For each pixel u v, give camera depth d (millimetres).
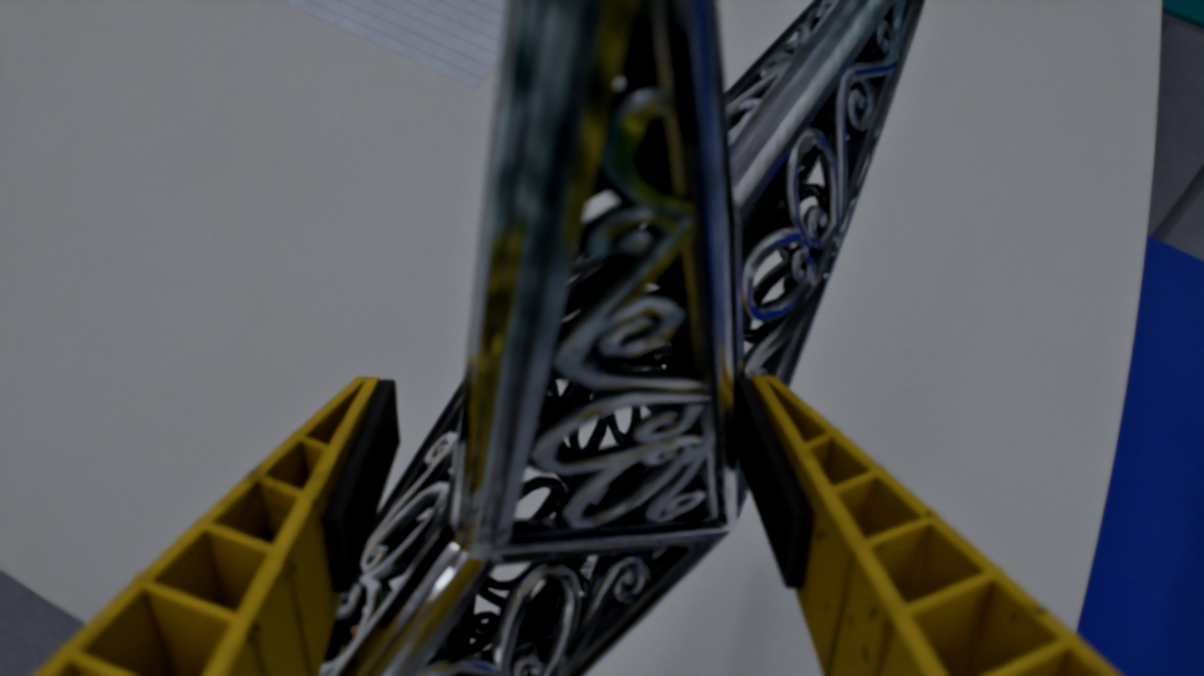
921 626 64
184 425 366
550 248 53
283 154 412
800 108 109
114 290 389
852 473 90
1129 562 597
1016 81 420
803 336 122
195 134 418
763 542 346
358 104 420
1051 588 336
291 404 369
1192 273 676
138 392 372
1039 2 439
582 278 115
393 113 418
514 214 52
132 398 371
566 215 51
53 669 52
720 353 75
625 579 107
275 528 83
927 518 76
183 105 424
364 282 388
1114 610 585
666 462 93
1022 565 340
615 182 53
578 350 65
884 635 64
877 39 121
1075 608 332
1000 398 364
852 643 71
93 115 425
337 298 385
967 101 416
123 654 60
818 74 111
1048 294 380
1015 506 348
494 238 54
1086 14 436
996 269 385
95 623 58
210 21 443
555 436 75
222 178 408
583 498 88
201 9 446
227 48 436
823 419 99
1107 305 378
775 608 337
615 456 84
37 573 344
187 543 70
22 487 357
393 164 408
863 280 384
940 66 423
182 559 69
